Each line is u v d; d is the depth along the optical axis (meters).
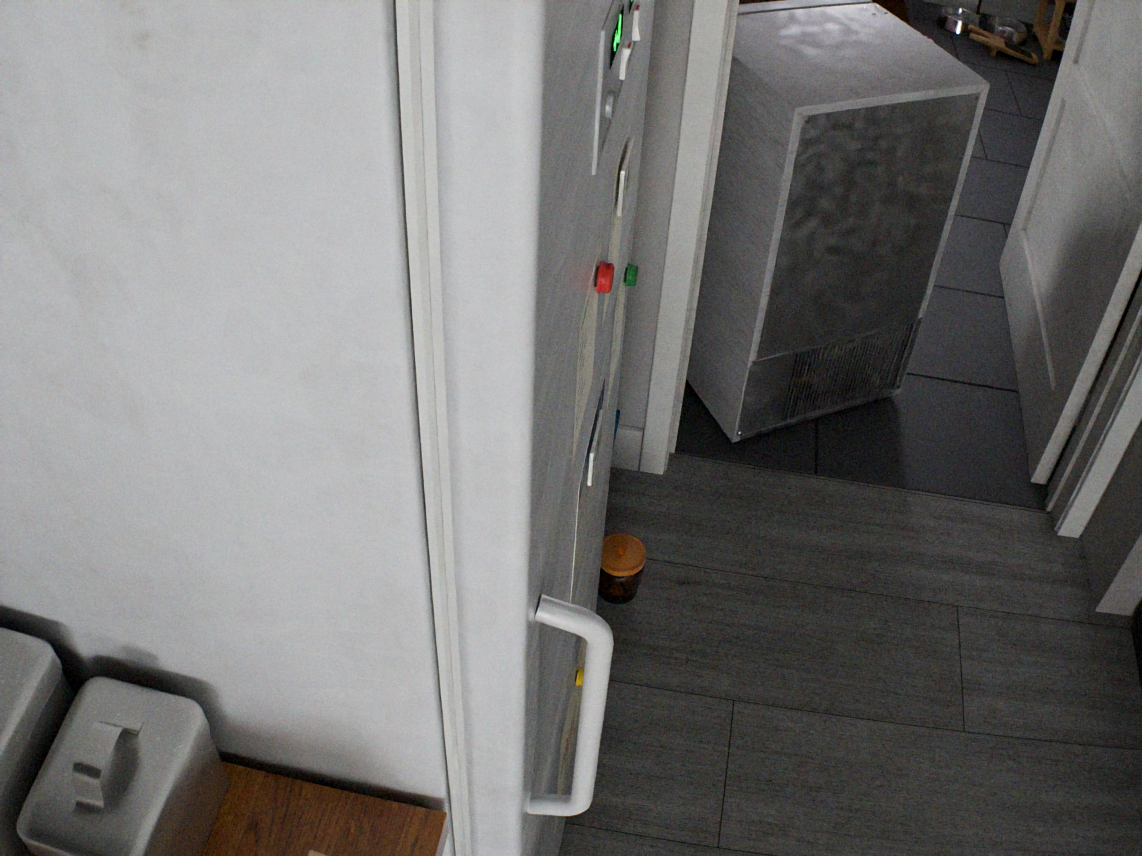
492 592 0.674
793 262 2.159
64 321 0.583
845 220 2.137
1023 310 2.718
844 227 2.149
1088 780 1.868
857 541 2.293
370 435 0.598
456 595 0.692
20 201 0.528
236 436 0.620
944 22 4.315
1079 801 1.837
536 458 0.619
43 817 0.726
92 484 0.682
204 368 0.587
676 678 2.037
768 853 1.779
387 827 0.863
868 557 2.262
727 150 2.163
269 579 0.713
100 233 0.534
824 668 2.059
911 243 2.263
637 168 1.084
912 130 2.042
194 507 0.675
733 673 2.047
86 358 0.600
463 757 0.849
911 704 2.000
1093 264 2.226
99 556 0.739
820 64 2.035
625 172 0.853
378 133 0.466
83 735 0.780
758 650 2.087
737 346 2.337
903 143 2.056
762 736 1.948
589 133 0.635
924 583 2.214
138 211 0.520
